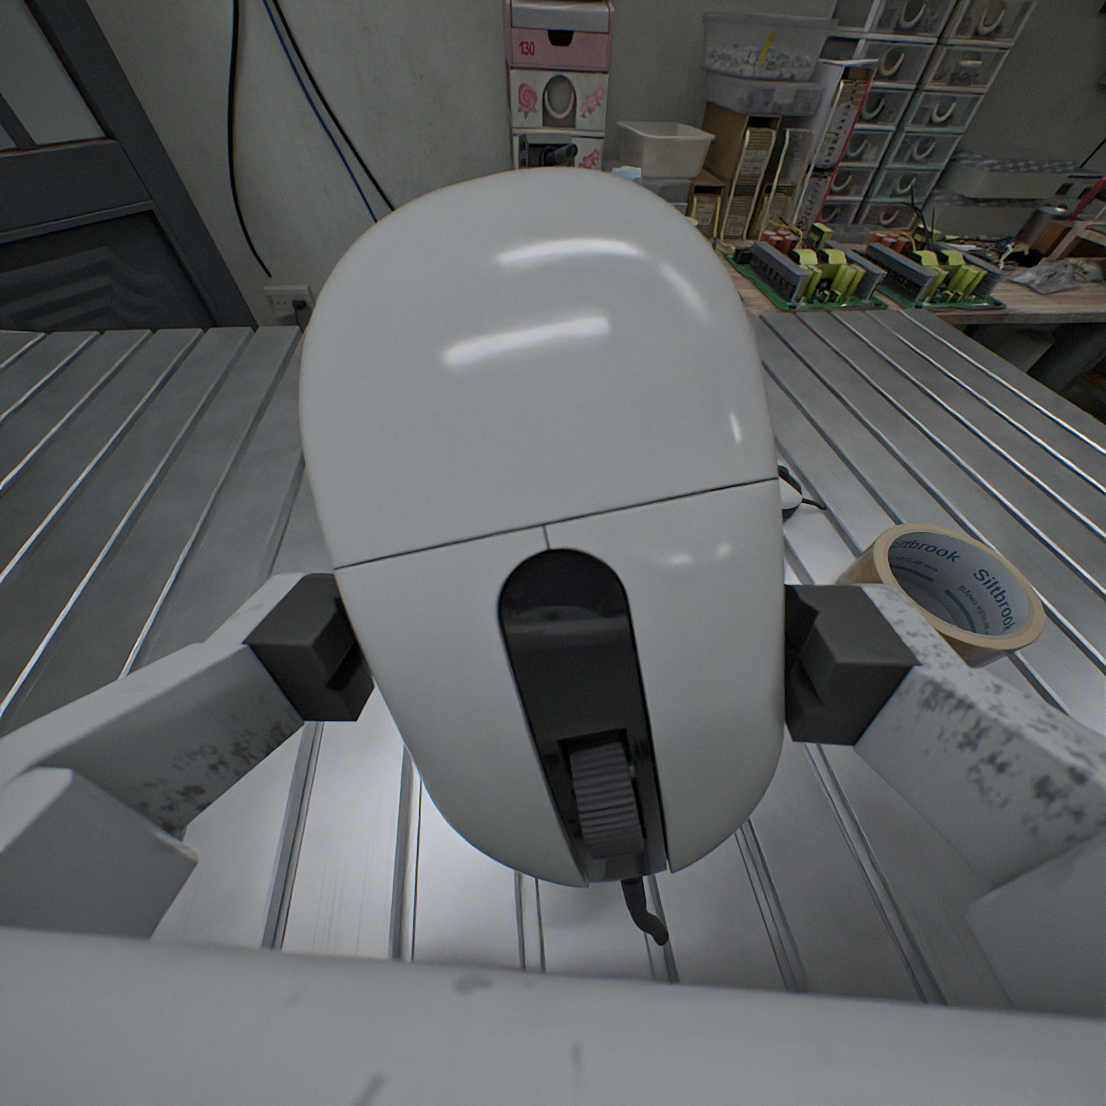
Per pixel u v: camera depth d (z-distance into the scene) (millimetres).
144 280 904
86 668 243
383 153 1022
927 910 191
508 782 50
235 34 849
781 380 476
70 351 451
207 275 984
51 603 268
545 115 813
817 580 303
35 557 288
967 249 1019
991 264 900
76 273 816
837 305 786
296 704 61
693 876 195
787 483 329
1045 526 347
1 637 252
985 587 266
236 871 190
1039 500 367
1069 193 1080
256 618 57
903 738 51
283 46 870
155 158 839
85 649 250
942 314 791
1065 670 268
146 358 449
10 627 257
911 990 175
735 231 998
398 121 983
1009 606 251
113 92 763
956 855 204
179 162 992
